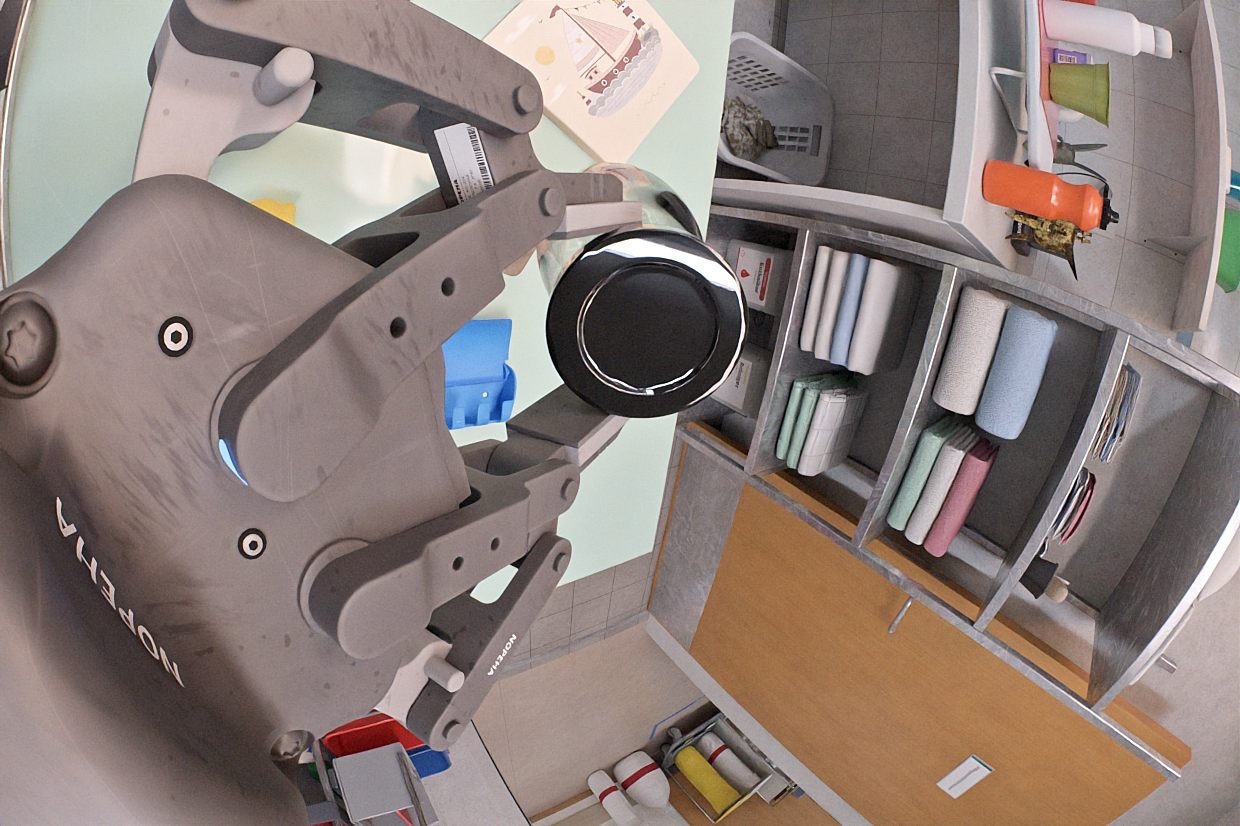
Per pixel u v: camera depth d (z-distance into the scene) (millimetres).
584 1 288
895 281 887
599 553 624
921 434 880
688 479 1767
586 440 108
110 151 138
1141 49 188
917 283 1029
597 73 331
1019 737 717
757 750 3328
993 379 684
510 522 77
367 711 58
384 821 803
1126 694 570
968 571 1066
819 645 1320
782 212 1205
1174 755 296
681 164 437
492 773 1278
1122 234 572
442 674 77
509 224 67
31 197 98
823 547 1285
